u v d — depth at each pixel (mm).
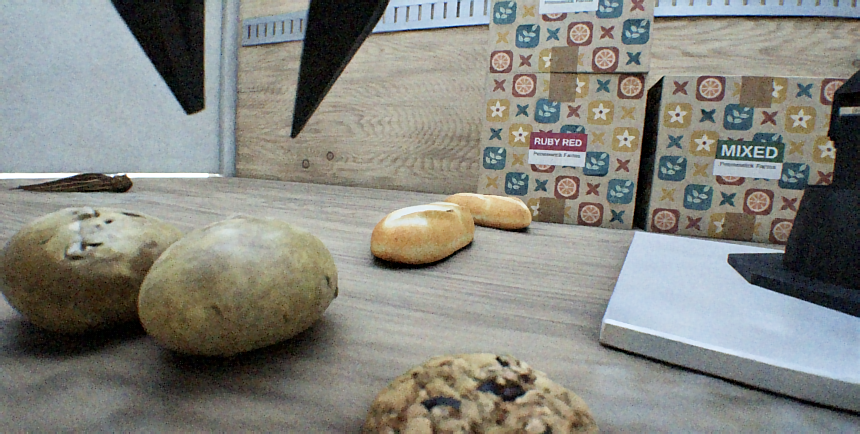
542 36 612
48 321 122
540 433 88
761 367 131
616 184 598
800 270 242
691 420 115
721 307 189
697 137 555
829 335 153
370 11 89
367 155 1322
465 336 173
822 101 488
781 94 508
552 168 626
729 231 550
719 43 937
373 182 1324
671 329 158
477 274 283
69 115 952
